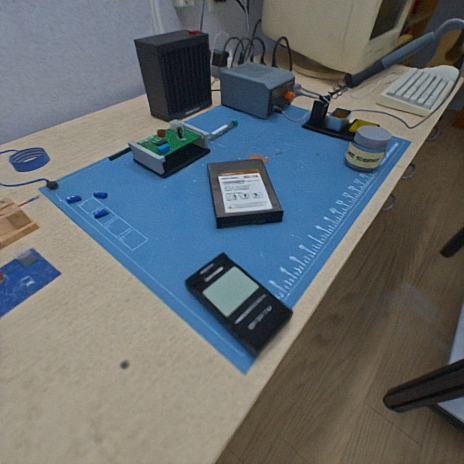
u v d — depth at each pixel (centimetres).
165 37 53.7
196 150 51.2
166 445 21.7
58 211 40.8
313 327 103.0
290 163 50.2
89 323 28.7
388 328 103.0
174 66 54.8
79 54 60.6
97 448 21.6
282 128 60.1
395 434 80.5
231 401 23.8
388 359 95.2
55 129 59.3
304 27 76.1
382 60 46.7
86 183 45.4
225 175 43.1
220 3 82.3
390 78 85.5
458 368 59.3
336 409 84.7
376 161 46.2
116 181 45.8
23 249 35.6
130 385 24.6
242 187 40.9
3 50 50.7
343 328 102.8
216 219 36.6
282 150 53.4
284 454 77.1
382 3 65.6
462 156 190.8
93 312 29.5
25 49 53.1
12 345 27.0
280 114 65.2
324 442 79.0
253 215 37.1
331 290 114.2
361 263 124.3
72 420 22.8
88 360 26.1
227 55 79.8
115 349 26.8
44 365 25.8
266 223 39.1
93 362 26.0
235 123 59.1
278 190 44.5
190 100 62.2
